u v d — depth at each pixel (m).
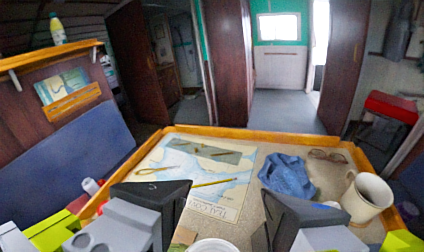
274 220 0.062
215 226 0.267
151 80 1.859
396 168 0.452
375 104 0.744
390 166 0.479
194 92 3.276
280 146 0.448
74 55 0.594
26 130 0.412
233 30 1.280
